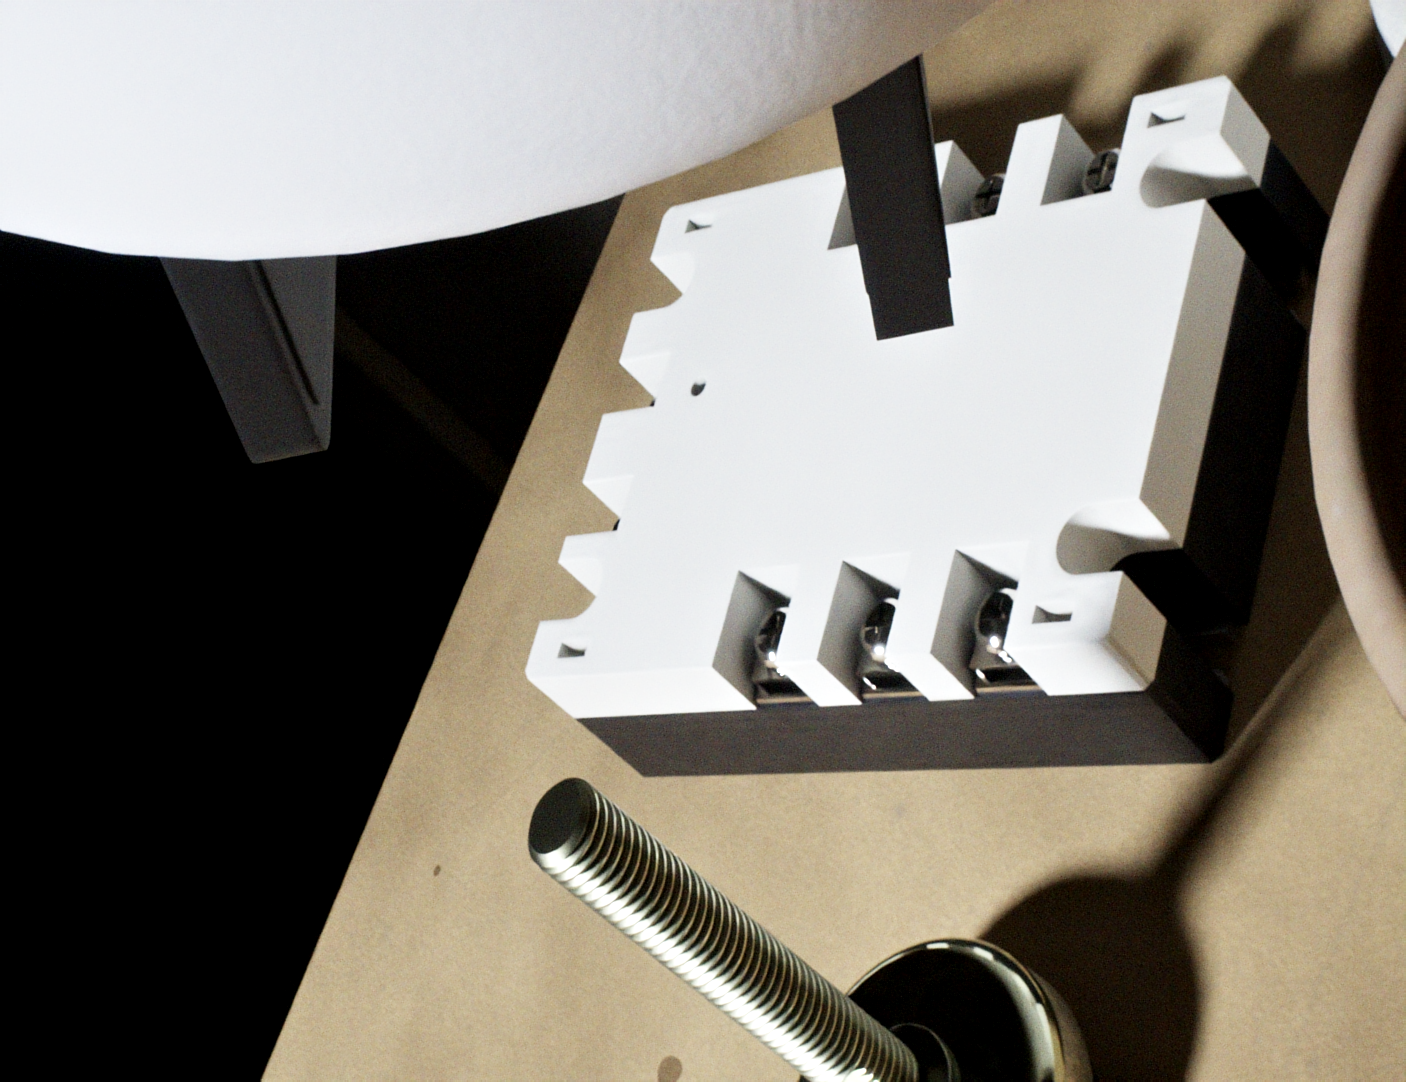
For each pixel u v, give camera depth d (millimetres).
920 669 350
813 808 388
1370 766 326
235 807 1875
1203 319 345
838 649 362
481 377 1005
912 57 111
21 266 2522
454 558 1828
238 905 1820
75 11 100
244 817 1862
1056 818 356
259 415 140
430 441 1046
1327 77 383
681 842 404
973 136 431
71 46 102
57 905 1978
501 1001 416
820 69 106
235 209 109
